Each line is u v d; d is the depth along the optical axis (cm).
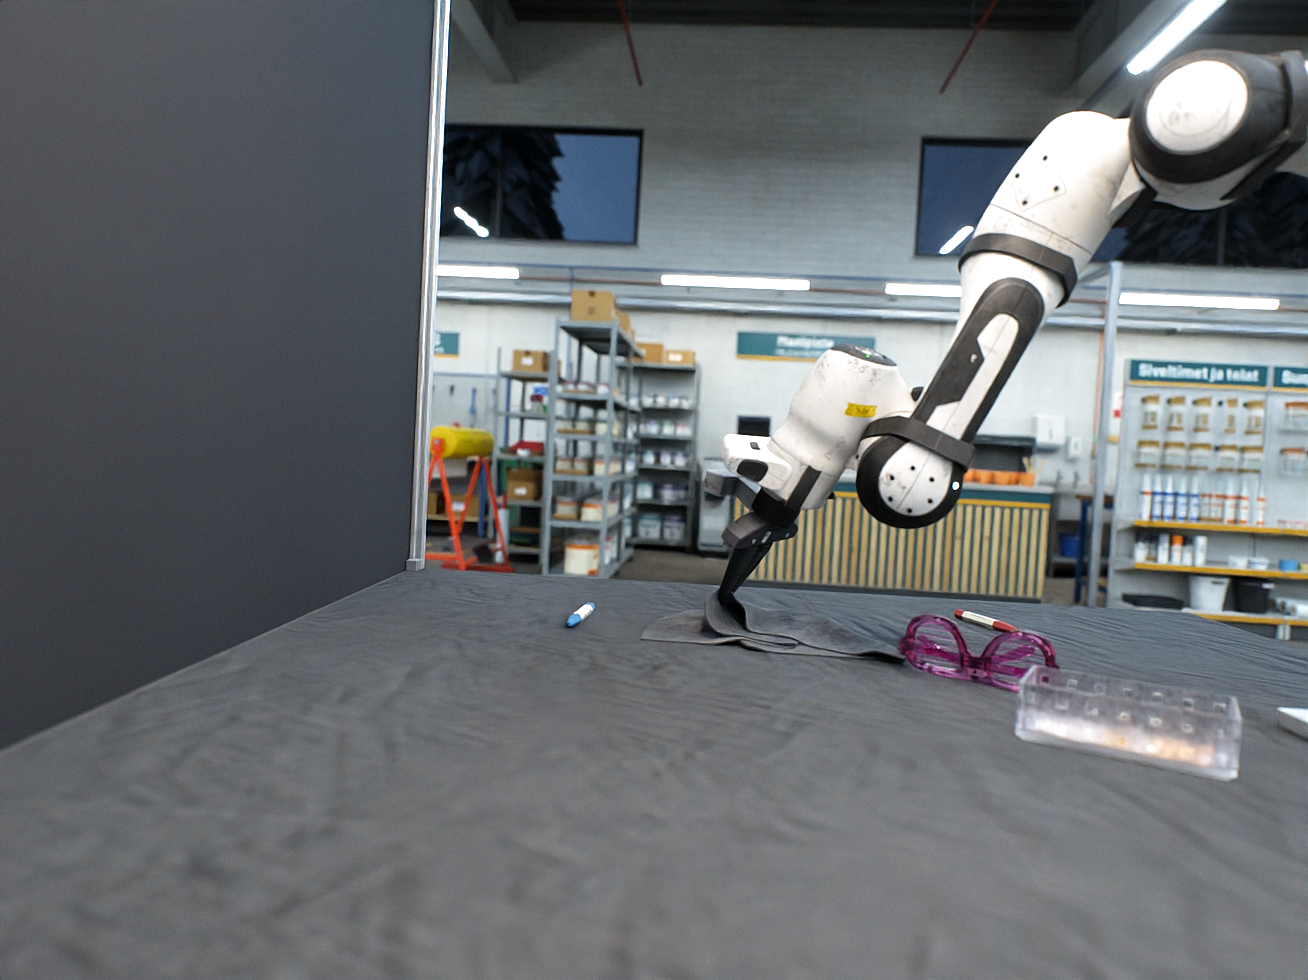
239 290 84.4
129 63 66.3
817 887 45.1
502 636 98.4
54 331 60.0
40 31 57.2
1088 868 48.9
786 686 83.8
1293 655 112.3
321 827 48.8
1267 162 72.1
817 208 959.0
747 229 965.4
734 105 962.2
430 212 141.6
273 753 59.4
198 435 78.6
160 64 70.1
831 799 56.8
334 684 76.3
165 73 70.8
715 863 47.1
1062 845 51.7
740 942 39.6
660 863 46.7
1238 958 40.6
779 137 959.6
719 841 49.8
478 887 43.2
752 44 958.7
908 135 949.2
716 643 99.7
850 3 893.0
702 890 44.1
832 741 68.3
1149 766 66.6
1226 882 48.1
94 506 65.1
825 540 685.4
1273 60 69.7
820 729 71.2
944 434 83.0
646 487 932.9
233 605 86.6
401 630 98.6
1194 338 933.6
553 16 951.0
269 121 88.4
